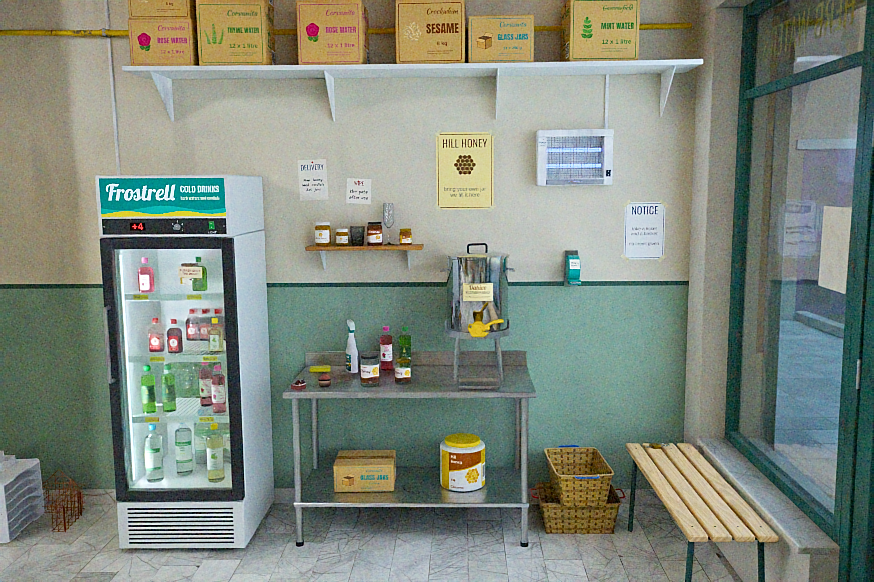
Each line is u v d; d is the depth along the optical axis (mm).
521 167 4099
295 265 4199
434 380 3917
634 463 3912
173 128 4118
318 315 4232
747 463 3640
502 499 3837
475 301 3825
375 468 3928
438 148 4093
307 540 3915
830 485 4592
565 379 4245
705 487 3407
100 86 4099
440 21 3744
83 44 4073
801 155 9856
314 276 4204
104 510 4319
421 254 4173
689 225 4117
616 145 4071
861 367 2655
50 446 4369
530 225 4138
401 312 4218
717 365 3960
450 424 4295
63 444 4366
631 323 4194
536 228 4139
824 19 3343
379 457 4034
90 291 4246
